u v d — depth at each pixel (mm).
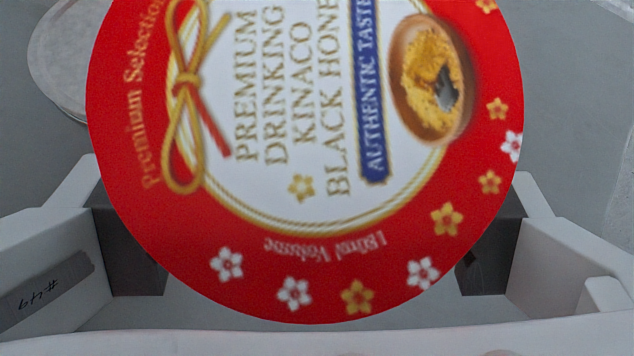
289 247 72
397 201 83
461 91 93
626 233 756
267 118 76
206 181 68
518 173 109
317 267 74
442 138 89
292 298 70
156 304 181
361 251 78
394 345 53
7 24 196
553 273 94
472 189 89
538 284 96
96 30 136
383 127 84
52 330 59
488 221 89
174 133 67
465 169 89
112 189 61
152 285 71
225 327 191
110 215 64
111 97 63
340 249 76
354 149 81
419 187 85
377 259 78
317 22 83
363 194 80
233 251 68
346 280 75
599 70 334
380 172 82
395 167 84
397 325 225
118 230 65
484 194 90
